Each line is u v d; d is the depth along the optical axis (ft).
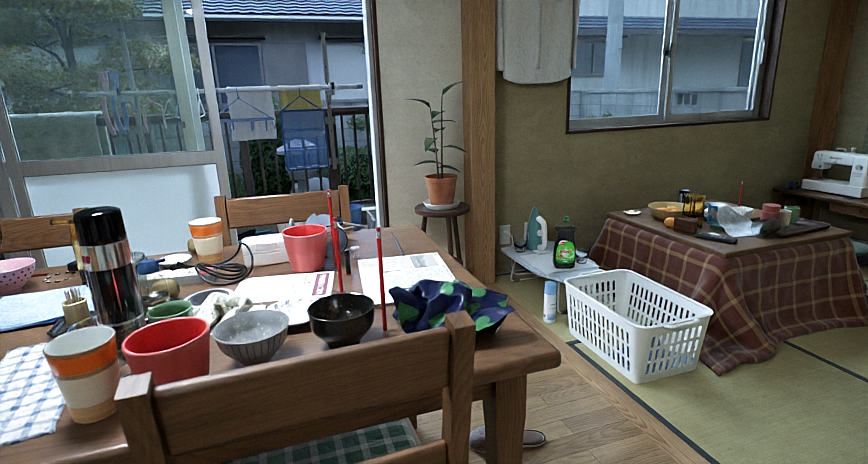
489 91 8.375
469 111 8.421
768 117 11.059
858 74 10.822
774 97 11.004
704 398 5.733
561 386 6.056
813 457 4.784
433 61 8.344
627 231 8.566
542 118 9.273
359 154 23.473
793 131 11.451
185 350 2.085
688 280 7.287
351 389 1.895
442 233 9.196
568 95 9.300
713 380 6.073
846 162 10.476
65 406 2.203
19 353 2.653
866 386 5.850
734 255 6.864
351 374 1.868
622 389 5.956
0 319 2.966
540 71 8.725
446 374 2.043
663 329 5.827
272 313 2.645
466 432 2.177
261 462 2.857
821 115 11.560
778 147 11.423
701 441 5.049
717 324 6.865
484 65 8.233
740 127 10.901
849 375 6.078
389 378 1.942
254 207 4.734
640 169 10.304
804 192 11.009
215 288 3.505
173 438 1.699
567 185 9.821
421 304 2.798
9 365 2.550
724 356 6.452
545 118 9.293
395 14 7.957
